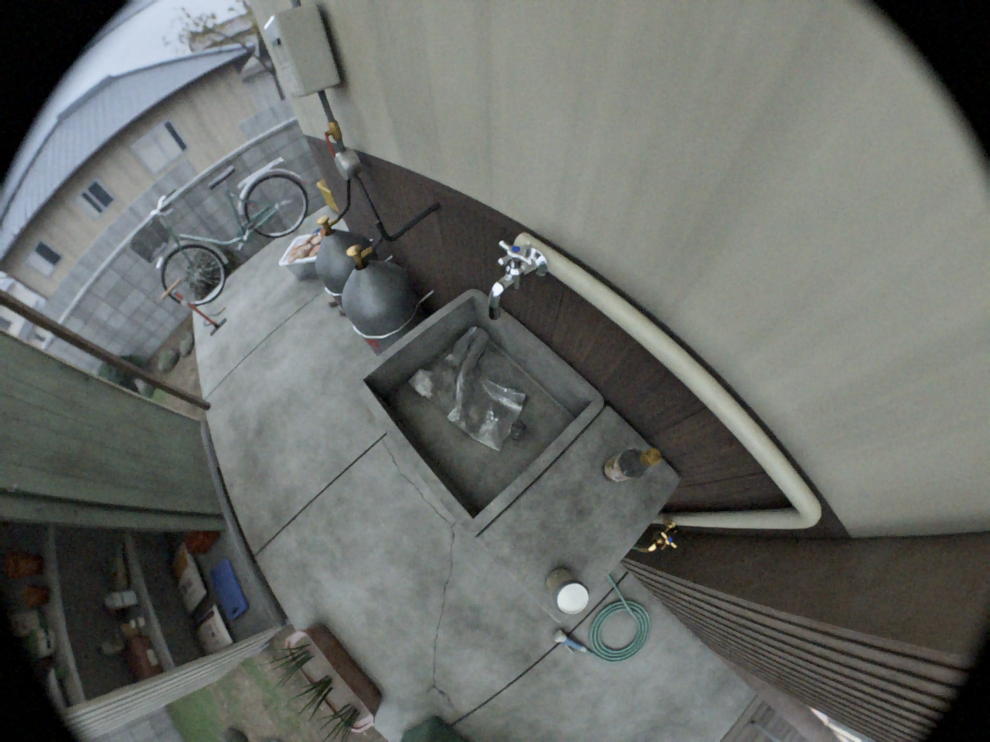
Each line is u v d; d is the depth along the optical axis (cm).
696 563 59.4
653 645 98.0
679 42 11.3
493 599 110.8
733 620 47.1
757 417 33.3
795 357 23.7
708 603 54.2
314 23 26.0
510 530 55.6
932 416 10.2
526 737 81.6
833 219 12.5
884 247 9.7
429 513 125.9
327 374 154.3
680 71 13.5
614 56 15.9
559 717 85.8
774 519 35.1
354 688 80.3
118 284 136.1
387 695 89.6
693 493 60.8
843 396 19.8
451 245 74.1
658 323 39.7
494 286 42.8
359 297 92.0
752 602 34.8
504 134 34.0
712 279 27.8
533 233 47.2
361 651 98.3
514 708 88.7
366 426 142.1
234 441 137.7
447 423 80.8
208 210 180.7
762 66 8.5
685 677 88.7
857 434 19.6
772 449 30.3
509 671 96.8
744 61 9.2
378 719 83.3
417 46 26.8
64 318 93.2
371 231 122.9
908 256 8.1
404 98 39.4
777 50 6.8
